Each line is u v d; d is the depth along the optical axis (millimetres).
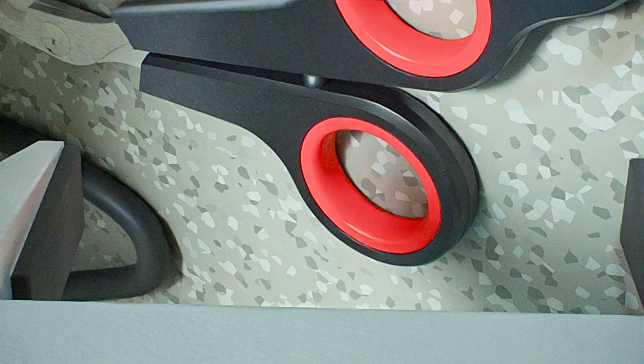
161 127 257
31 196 158
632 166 174
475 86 200
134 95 256
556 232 217
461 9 202
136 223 270
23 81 274
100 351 106
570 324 110
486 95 209
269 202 252
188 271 279
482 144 215
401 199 232
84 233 293
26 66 270
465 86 200
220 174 256
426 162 213
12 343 106
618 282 215
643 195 167
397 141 214
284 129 227
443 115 216
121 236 286
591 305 221
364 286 251
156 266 273
